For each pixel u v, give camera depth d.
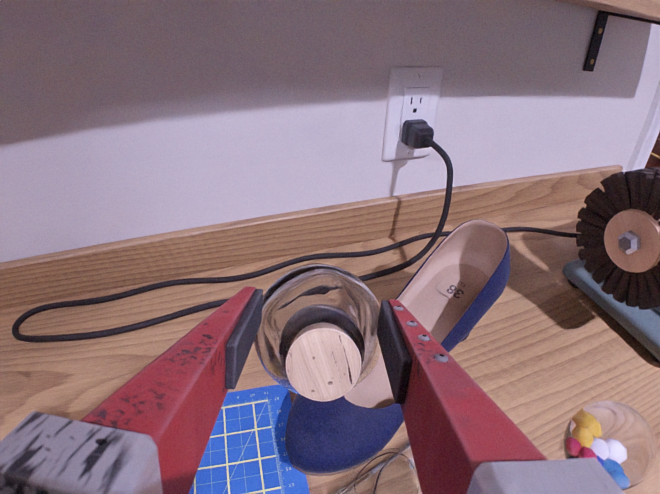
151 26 0.307
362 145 0.450
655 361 0.346
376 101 0.423
